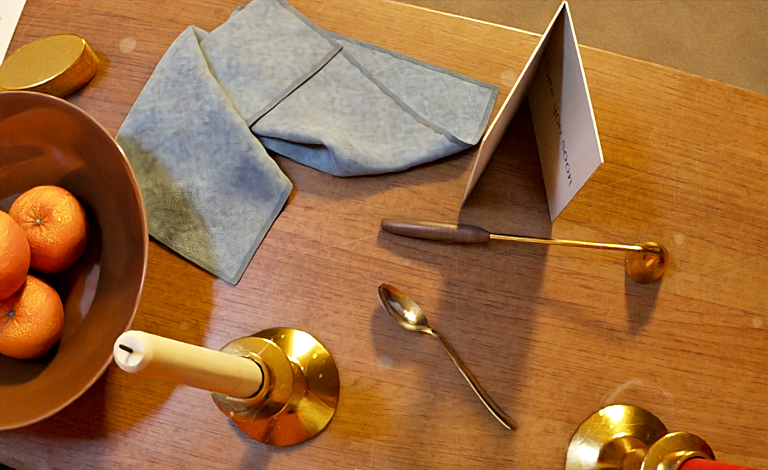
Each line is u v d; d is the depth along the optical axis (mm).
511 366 560
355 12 624
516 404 554
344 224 584
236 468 542
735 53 1491
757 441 546
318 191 589
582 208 587
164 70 589
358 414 552
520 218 585
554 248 580
